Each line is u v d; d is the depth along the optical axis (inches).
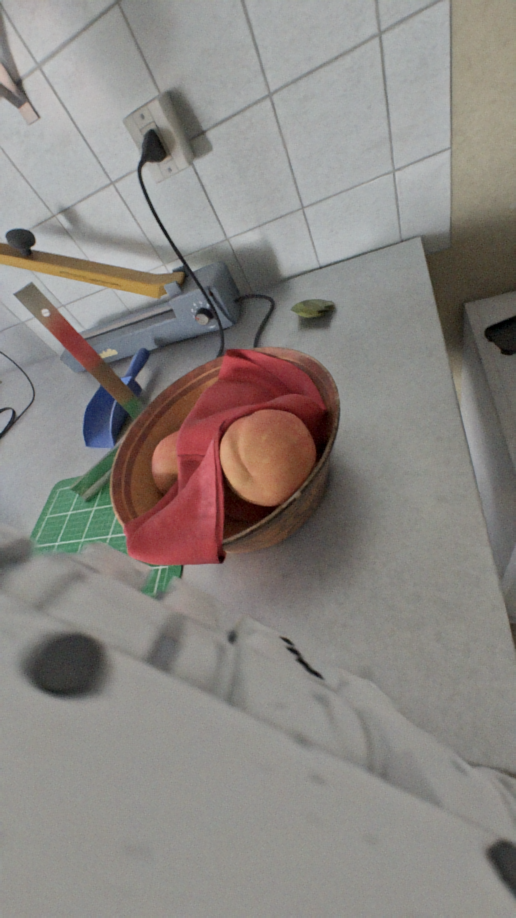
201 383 18.16
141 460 16.78
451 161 21.15
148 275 25.86
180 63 19.18
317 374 14.69
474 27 16.92
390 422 16.32
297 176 22.66
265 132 21.10
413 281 21.40
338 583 13.20
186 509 11.96
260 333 24.77
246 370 17.43
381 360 18.75
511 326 24.42
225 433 11.79
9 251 25.23
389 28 17.33
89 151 23.02
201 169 23.03
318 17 17.28
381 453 15.59
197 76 19.51
